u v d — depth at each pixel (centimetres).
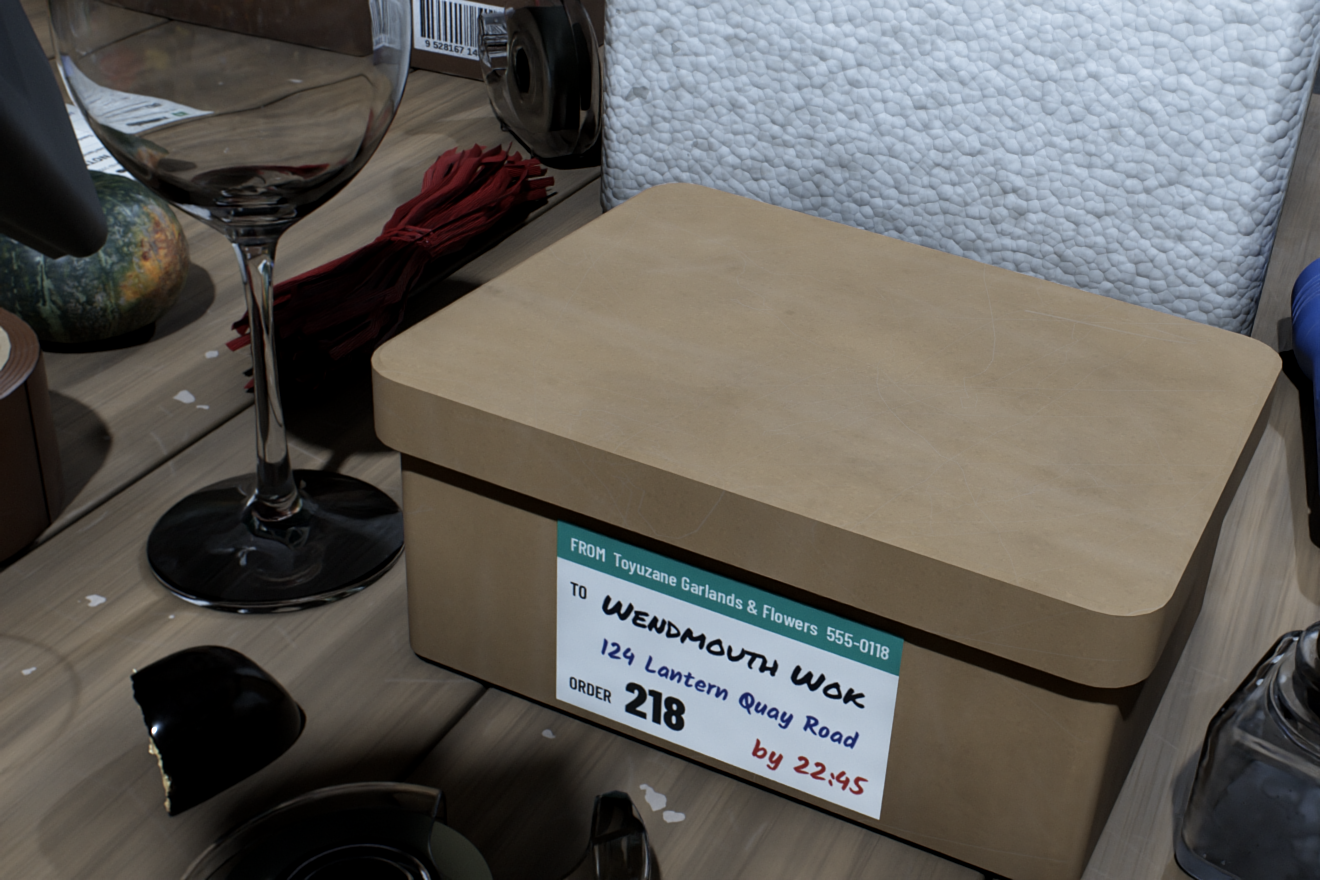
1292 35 57.6
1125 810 41.5
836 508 35.5
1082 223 62.8
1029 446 38.9
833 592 35.9
